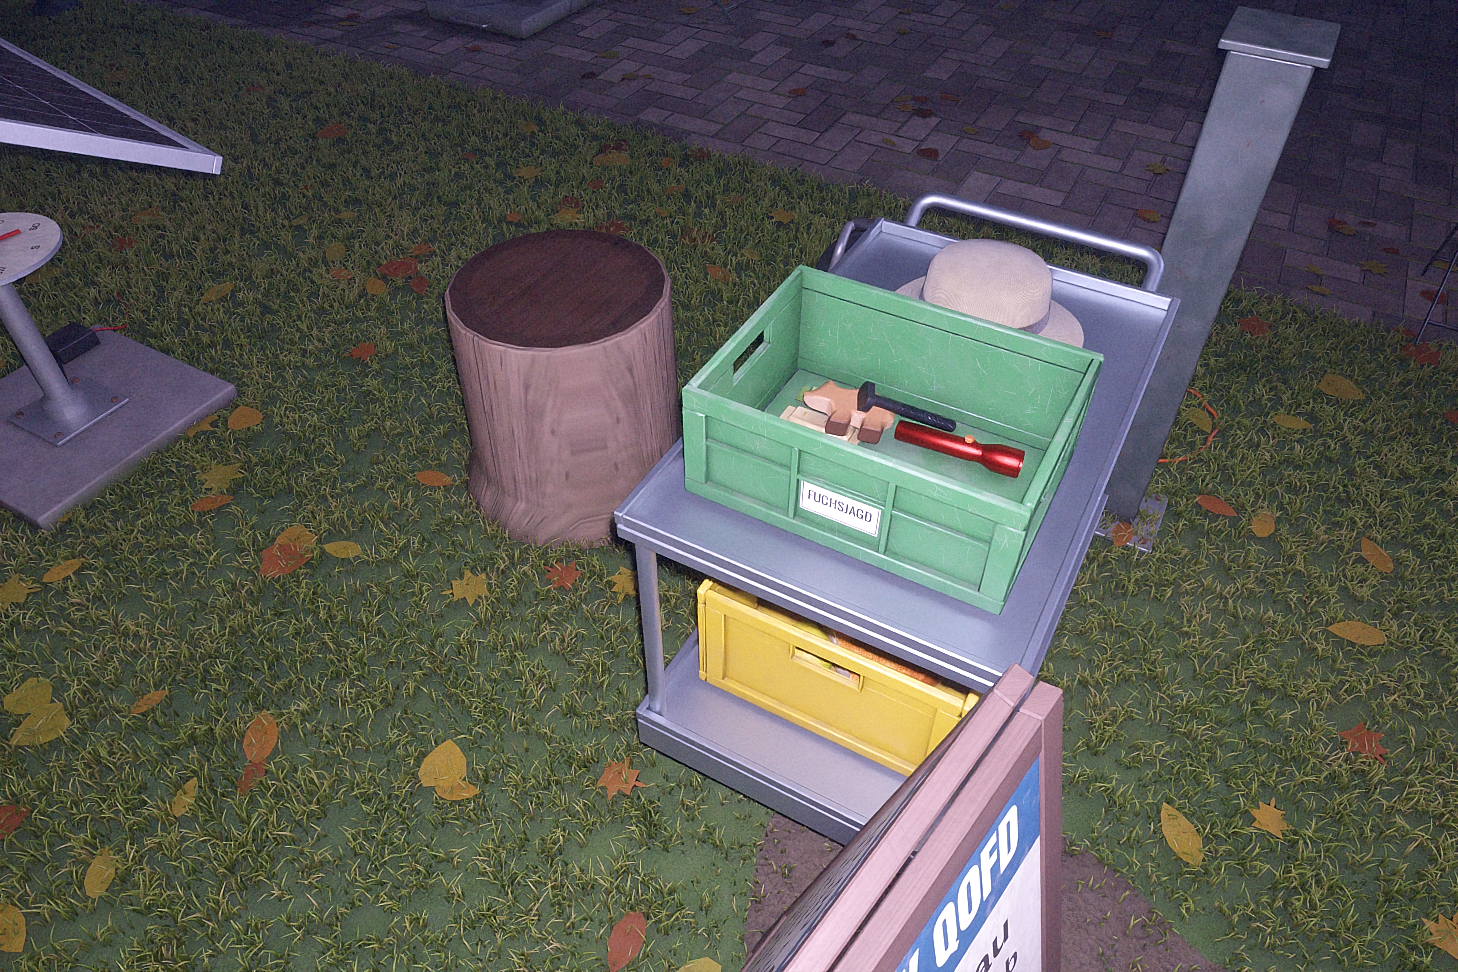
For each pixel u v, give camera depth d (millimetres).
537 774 1647
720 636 1433
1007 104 3550
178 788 1604
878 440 1268
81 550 1997
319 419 2284
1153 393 1838
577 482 1925
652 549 1199
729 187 3092
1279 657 1823
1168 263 1676
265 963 1427
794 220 2910
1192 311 1706
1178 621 1865
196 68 3757
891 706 1346
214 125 3364
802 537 1190
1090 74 3752
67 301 2604
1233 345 2515
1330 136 3387
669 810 1603
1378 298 2674
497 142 3258
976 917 747
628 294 1844
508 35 3980
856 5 4269
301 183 3052
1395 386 2399
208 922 1442
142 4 4268
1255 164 1515
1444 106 3573
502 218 2950
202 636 1818
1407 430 2261
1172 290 1701
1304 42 1419
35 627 1848
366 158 3225
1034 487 1010
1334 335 2549
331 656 1772
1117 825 1586
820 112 3488
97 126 1662
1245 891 1509
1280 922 1475
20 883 1497
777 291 1263
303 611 1889
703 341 2478
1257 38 1428
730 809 1604
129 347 2404
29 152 3227
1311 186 3126
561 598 1916
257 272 2736
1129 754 1678
